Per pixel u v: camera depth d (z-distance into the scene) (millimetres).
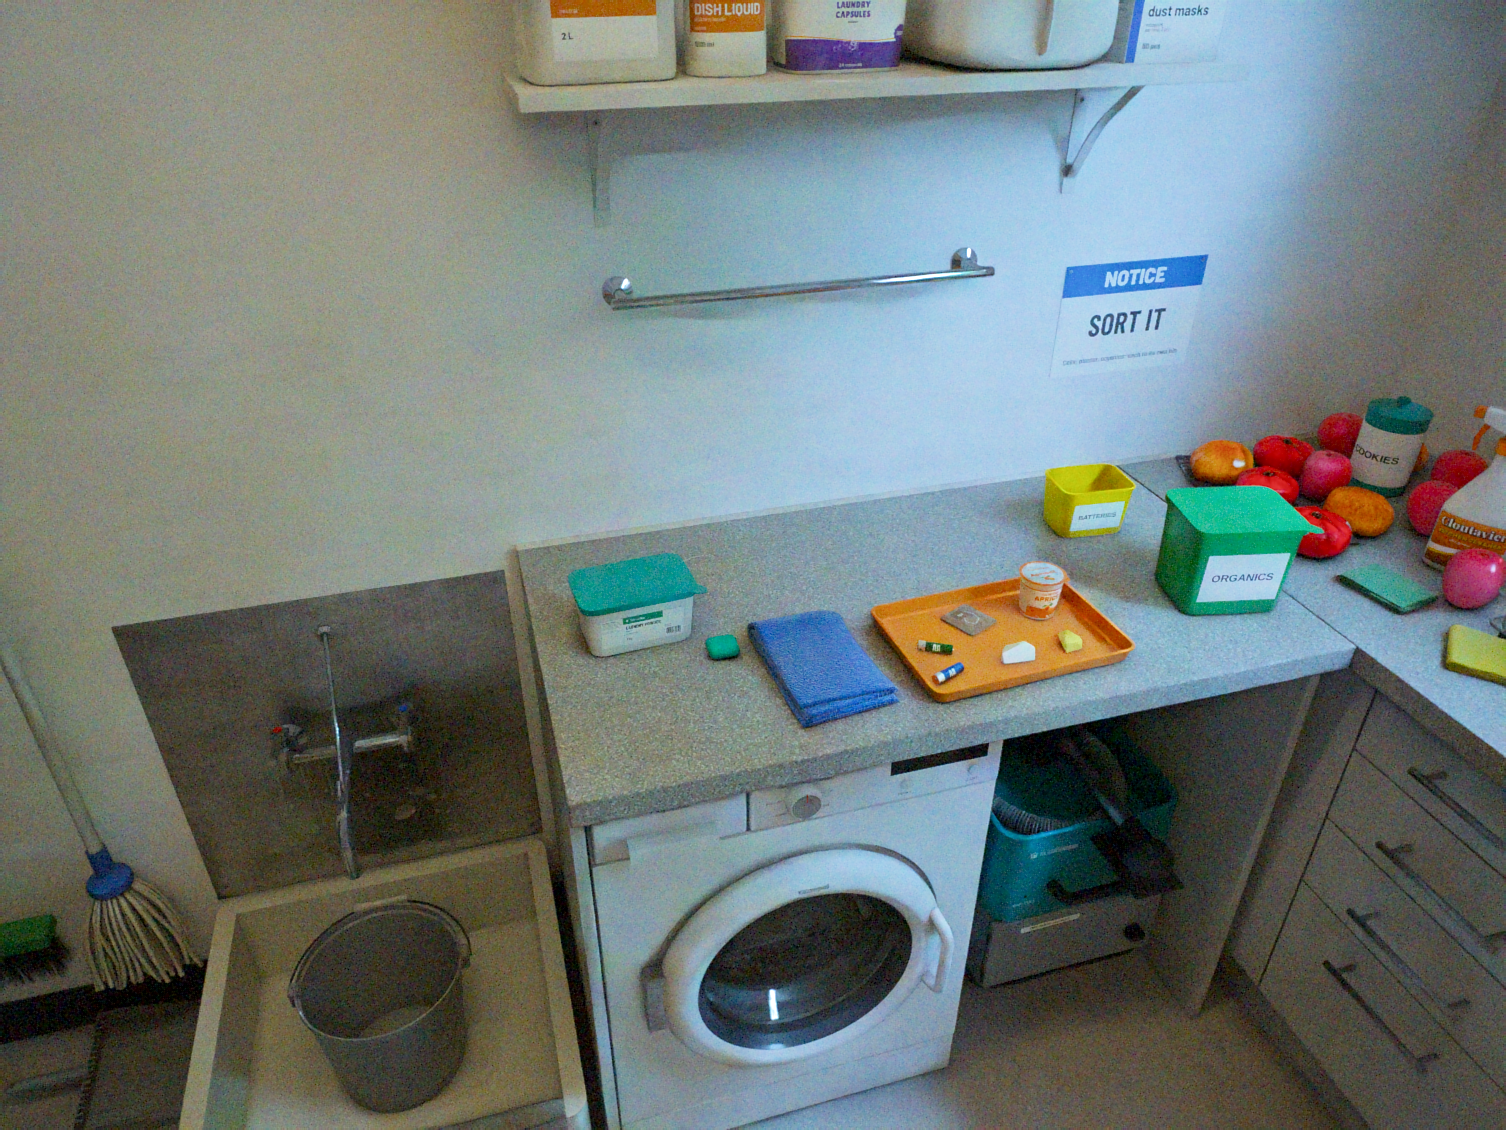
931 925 1602
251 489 1577
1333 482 1823
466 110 1398
